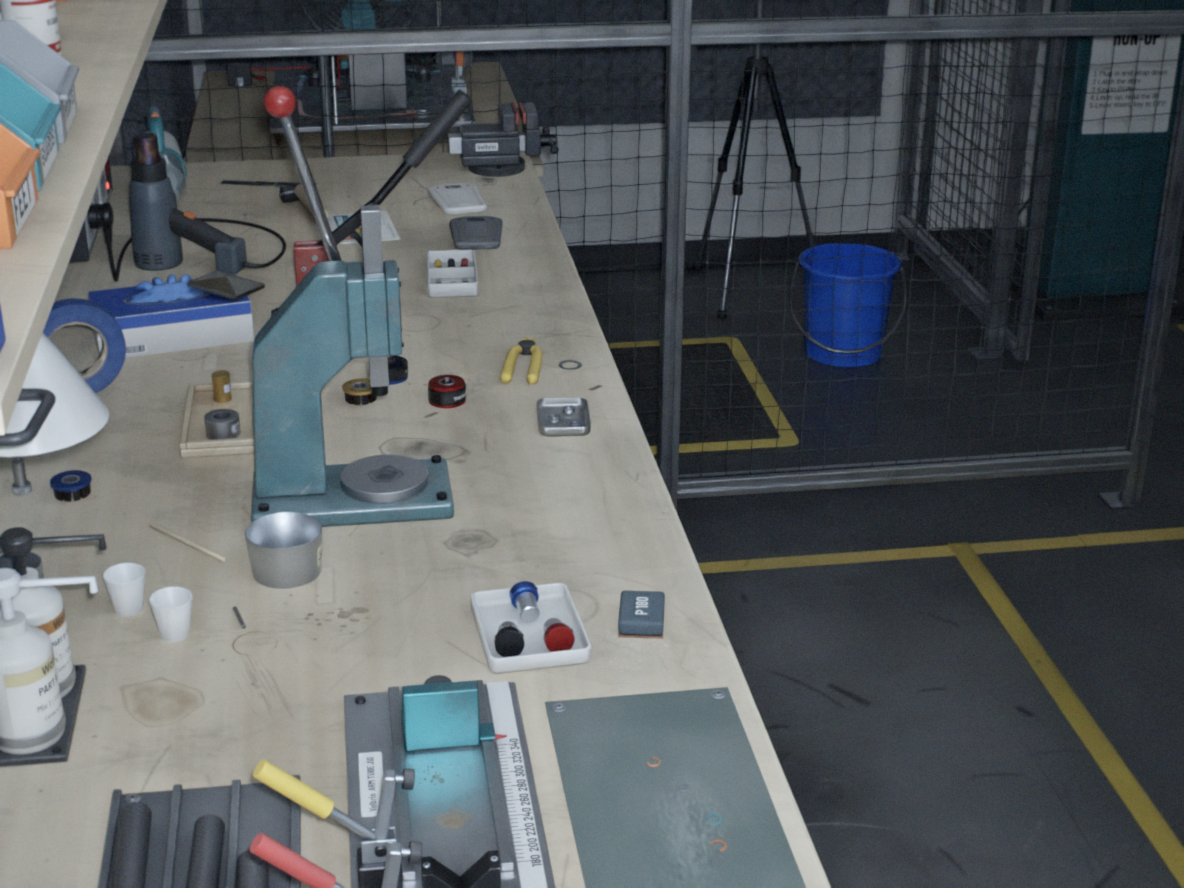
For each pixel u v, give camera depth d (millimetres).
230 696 1604
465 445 2094
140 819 1395
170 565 1824
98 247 2740
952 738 3077
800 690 3214
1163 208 3600
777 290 5125
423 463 1999
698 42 3267
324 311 1831
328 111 3359
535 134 3094
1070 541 3740
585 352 2360
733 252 5352
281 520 1830
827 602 3502
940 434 4228
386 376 1887
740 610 3472
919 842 2814
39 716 1494
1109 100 4763
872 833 2834
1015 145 4406
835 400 4407
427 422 2152
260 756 1519
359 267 1847
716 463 4074
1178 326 4891
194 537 1880
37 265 1062
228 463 2045
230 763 1510
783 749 3045
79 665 1634
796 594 3530
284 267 2660
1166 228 3593
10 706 1480
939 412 4345
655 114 5109
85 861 1388
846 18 3317
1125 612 3472
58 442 1339
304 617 1732
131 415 2165
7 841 1409
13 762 1499
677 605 1758
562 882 1371
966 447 4163
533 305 2520
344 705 1570
